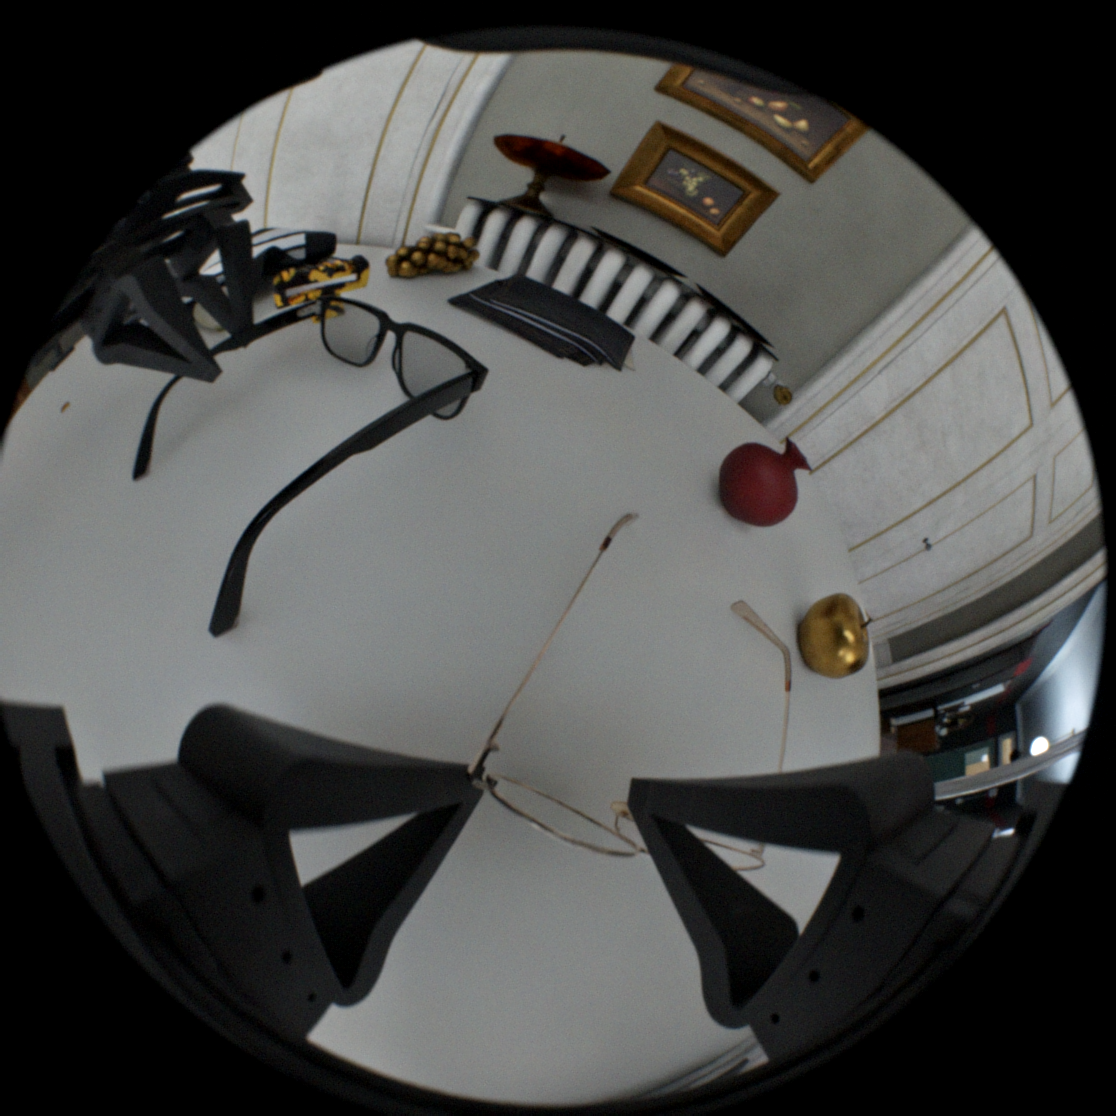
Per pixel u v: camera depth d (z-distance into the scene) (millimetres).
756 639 175
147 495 65
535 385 190
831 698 199
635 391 247
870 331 284
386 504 117
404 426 97
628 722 120
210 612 72
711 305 452
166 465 73
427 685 98
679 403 280
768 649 178
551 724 109
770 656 176
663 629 146
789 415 567
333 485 111
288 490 67
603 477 174
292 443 109
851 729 203
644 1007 51
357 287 150
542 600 128
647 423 226
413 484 126
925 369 253
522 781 96
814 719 177
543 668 116
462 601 115
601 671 125
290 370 122
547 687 114
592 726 114
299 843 57
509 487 144
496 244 329
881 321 246
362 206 300
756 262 319
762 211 195
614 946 72
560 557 139
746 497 187
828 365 423
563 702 114
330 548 101
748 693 155
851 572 366
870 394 417
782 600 210
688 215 278
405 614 105
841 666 156
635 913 83
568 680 118
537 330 220
